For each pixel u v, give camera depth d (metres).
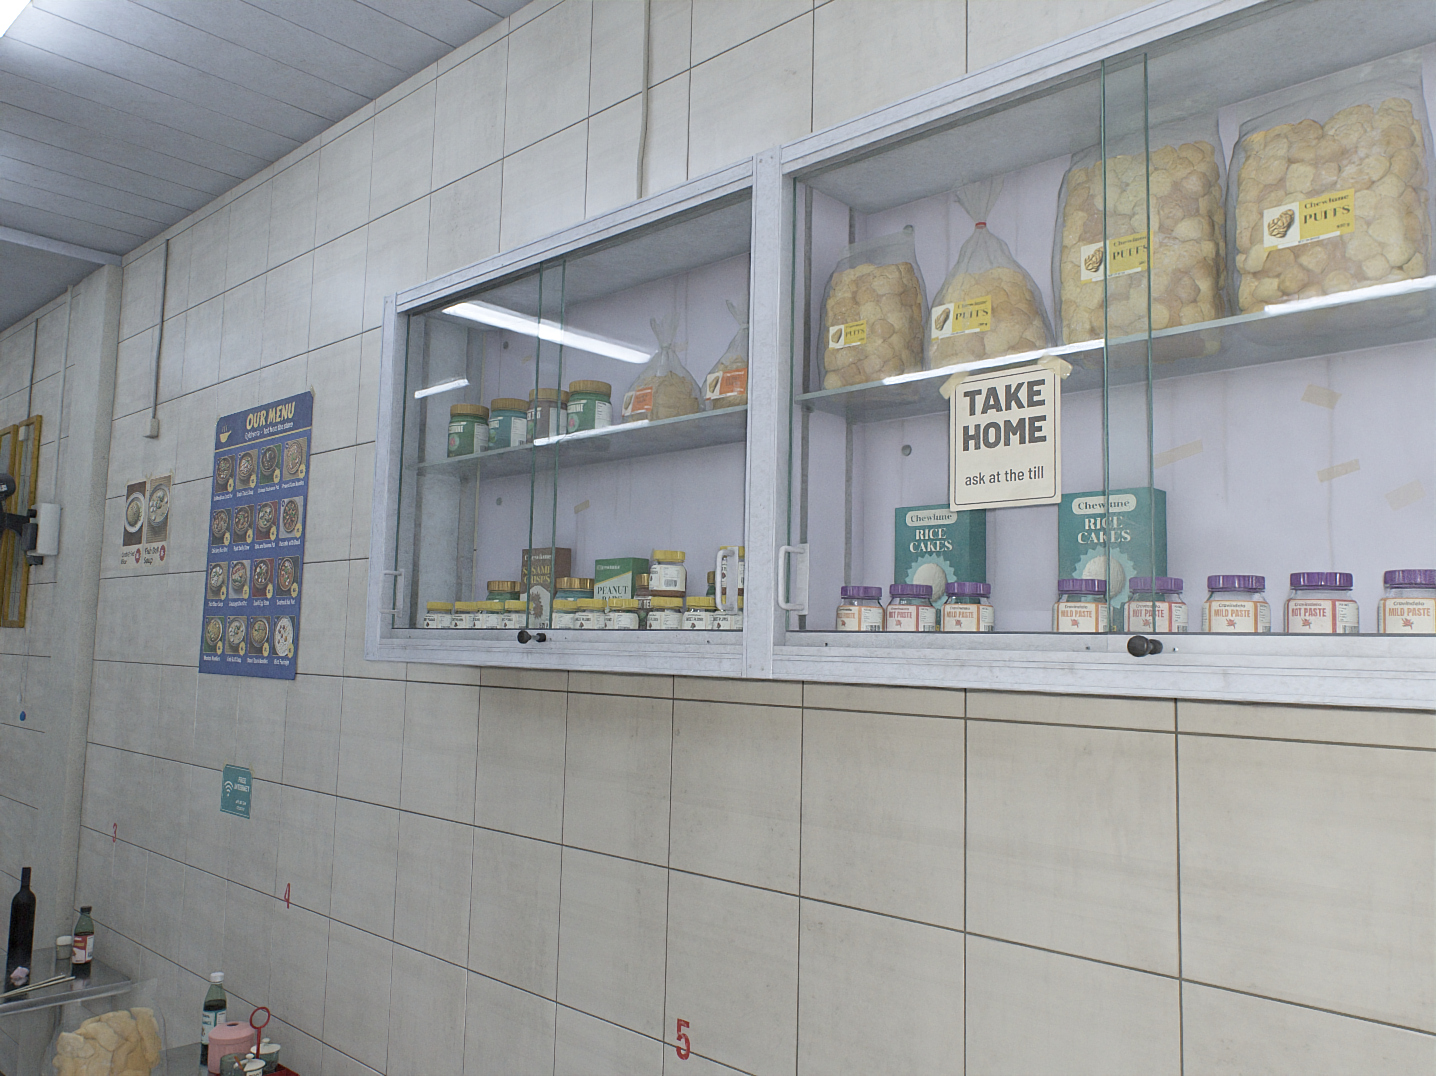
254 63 2.861
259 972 3.059
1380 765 1.260
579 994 2.152
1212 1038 1.357
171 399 3.874
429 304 2.316
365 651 2.329
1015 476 1.359
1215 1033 1.356
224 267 3.652
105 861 3.917
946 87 1.447
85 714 4.150
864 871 1.726
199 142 3.324
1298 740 1.322
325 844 2.873
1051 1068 1.493
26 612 4.725
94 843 4.006
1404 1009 1.224
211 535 3.529
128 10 2.632
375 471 2.366
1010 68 1.384
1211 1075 1.354
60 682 4.233
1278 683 1.110
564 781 2.242
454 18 2.633
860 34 1.879
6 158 3.468
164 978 3.487
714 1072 1.900
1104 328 1.278
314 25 2.678
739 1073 1.862
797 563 1.582
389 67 2.865
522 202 2.517
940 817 1.643
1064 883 1.503
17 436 5.136
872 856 1.718
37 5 2.621
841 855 1.758
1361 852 1.265
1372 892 1.254
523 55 2.565
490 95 2.647
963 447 1.413
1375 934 1.249
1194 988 1.377
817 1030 1.760
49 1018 4.015
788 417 1.619
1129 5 1.550
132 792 3.801
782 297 1.623
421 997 2.516
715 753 1.963
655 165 2.213
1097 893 1.471
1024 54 1.370
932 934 1.635
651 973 2.024
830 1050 1.740
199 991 3.307
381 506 2.338
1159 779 1.429
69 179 3.617
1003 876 1.565
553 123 2.462
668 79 2.211
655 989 2.013
